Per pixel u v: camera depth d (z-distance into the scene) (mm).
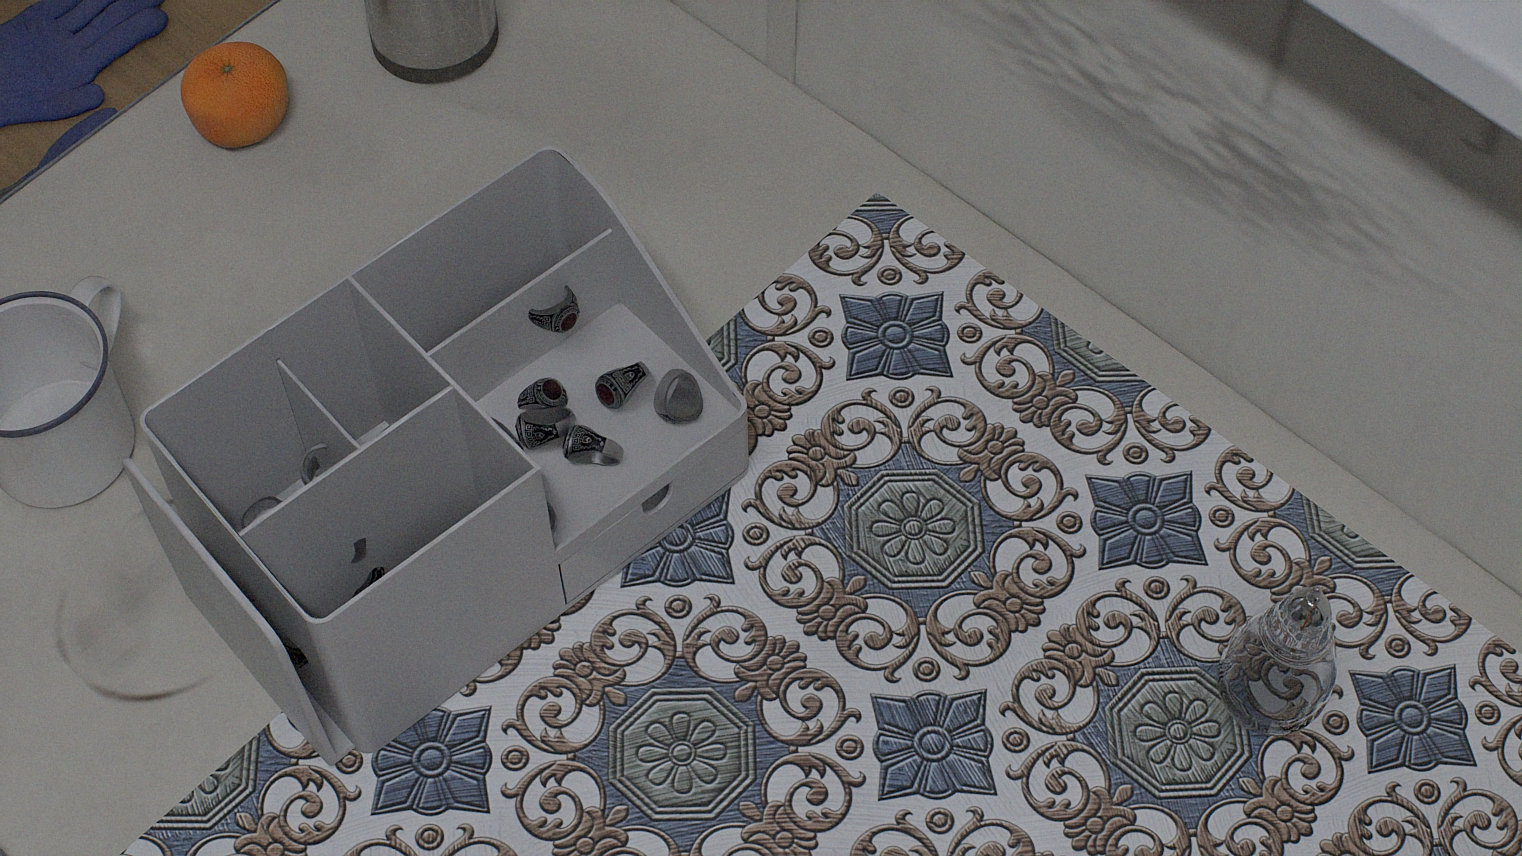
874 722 1039
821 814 1013
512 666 1056
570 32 1294
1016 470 1119
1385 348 1040
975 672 1054
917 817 1012
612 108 1260
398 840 1004
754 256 1200
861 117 1247
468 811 1013
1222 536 1097
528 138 1247
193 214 1217
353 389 1091
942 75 1163
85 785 1021
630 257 1076
